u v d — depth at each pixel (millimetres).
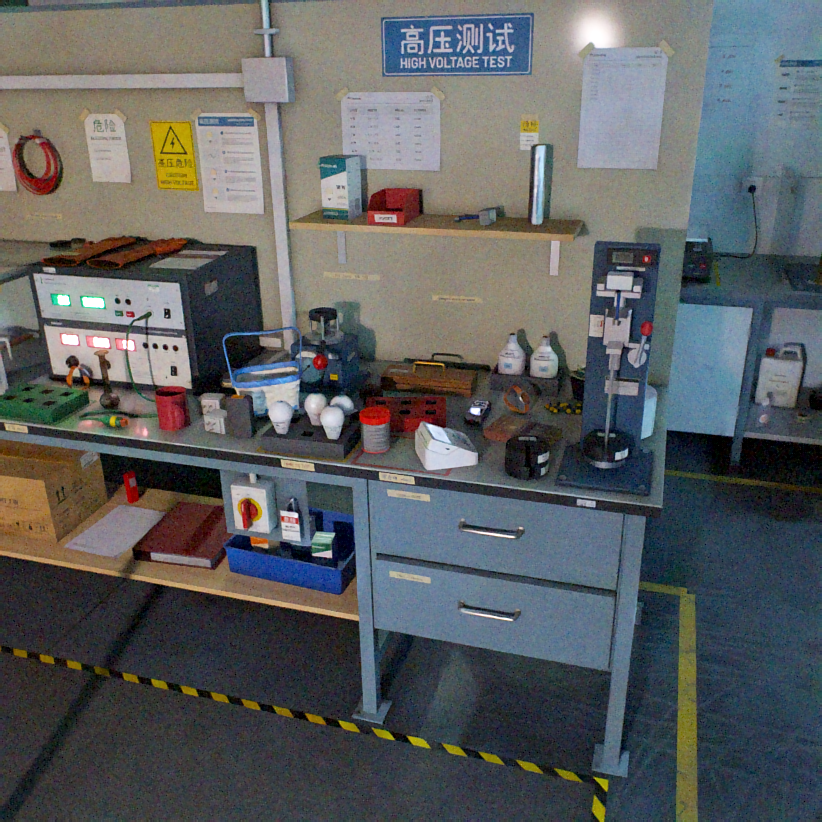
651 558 3004
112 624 2698
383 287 2547
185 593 2849
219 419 2125
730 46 3675
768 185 3834
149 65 2493
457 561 2005
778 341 4113
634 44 2087
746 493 3436
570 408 2236
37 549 2753
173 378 2386
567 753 2171
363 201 2459
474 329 2512
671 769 2117
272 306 2688
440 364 2377
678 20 2039
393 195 2397
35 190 2733
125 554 2717
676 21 2041
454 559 2005
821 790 2050
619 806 2015
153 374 2401
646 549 3059
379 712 2309
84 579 2936
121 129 2601
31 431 2225
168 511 2883
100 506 3001
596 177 2238
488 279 2438
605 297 1829
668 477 3576
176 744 2213
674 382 3624
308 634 2636
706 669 2458
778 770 2109
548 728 2252
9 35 2592
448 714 2306
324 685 2420
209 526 2785
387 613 2133
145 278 2286
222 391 2405
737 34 3649
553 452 2013
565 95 2181
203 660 2529
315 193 2494
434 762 2143
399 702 2352
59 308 2410
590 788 2060
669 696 2357
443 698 2364
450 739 2221
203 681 2443
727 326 3466
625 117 2158
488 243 2396
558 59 2153
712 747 2182
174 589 2872
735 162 3860
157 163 2611
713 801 2024
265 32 2321
